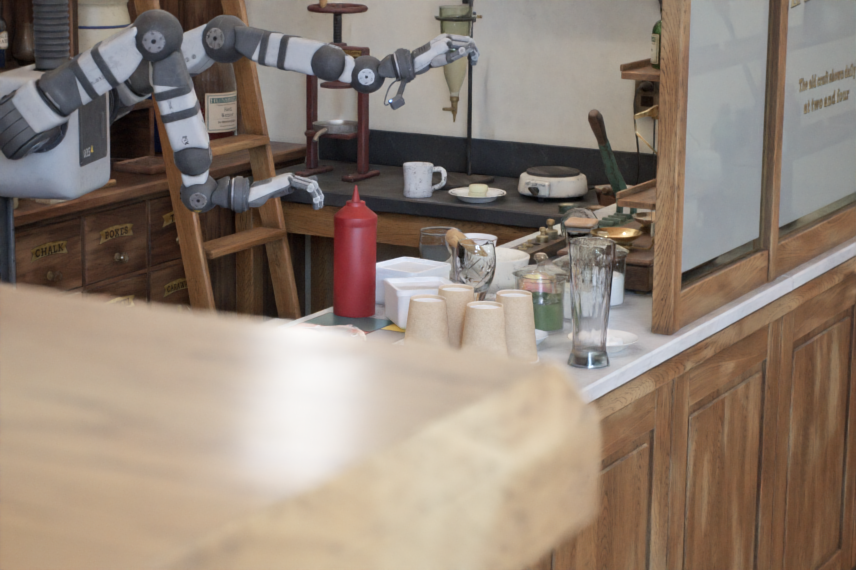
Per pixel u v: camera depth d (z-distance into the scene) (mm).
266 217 5629
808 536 4618
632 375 3553
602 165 5689
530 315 3527
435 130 5955
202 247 5295
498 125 5856
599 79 5685
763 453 4271
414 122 5982
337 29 5729
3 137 3657
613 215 4796
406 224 5509
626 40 5627
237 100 6193
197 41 3968
